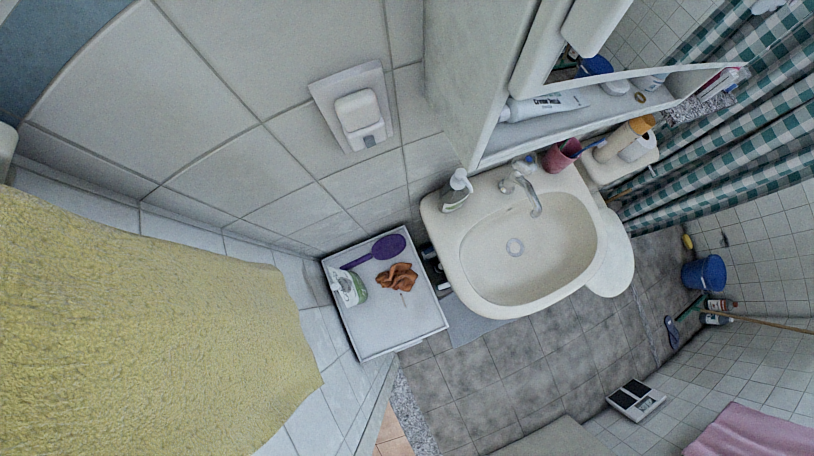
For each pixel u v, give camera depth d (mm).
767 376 582
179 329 148
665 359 1245
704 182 681
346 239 707
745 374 700
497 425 1216
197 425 134
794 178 360
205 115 171
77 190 127
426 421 1228
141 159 165
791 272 671
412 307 730
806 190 515
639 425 934
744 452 390
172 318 145
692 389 896
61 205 109
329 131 274
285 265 535
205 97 156
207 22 106
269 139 240
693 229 1326
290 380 284
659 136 851
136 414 93
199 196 259
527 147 248
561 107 250
